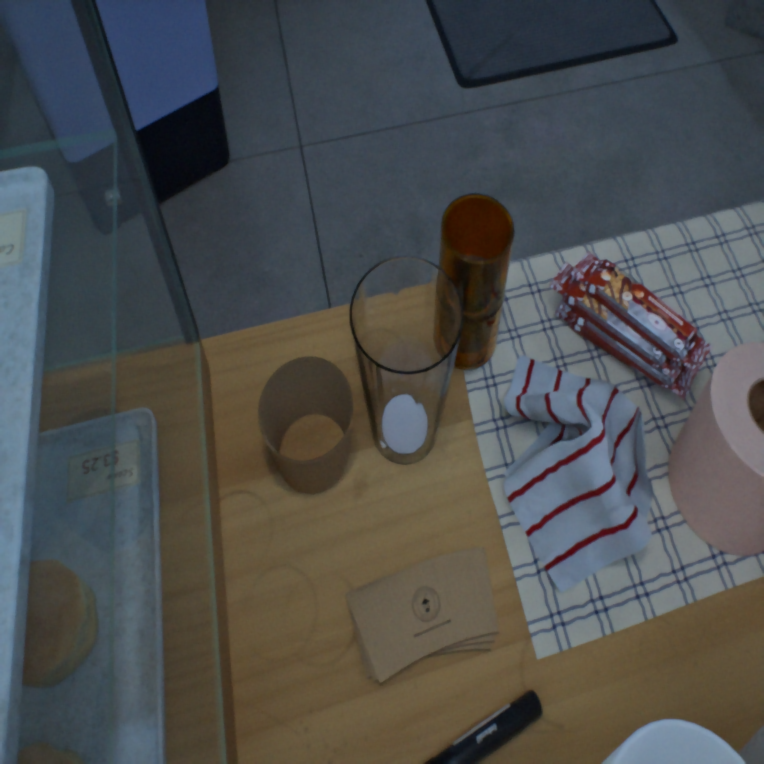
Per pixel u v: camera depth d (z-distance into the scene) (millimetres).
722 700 511
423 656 514
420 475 596
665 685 516
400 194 2067
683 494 570
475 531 572
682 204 2064
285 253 1947
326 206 2038
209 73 1872
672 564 560
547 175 2116
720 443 508
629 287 630
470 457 606
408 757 489
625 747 341
